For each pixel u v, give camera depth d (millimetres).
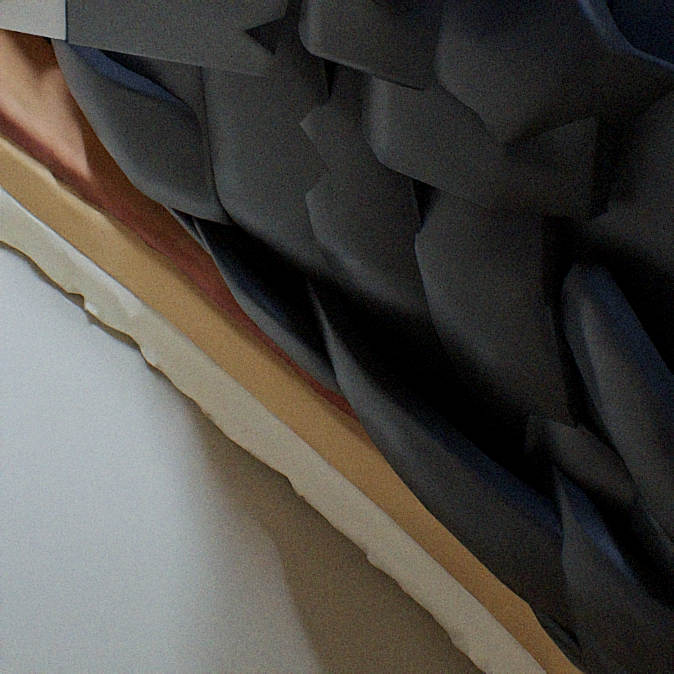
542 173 89
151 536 127
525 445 100
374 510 124
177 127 111
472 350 99
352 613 126
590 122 88
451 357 101
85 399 132
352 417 121
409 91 94
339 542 128
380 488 122
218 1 82
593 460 95
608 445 94
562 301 93
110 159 126
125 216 125
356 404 108
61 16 87
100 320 134
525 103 88
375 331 108
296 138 103
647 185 88
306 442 125
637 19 88
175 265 125
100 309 133
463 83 90
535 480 103
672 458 86
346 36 96
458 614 122
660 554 92
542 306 93
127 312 131
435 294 99
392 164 95
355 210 101
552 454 98
